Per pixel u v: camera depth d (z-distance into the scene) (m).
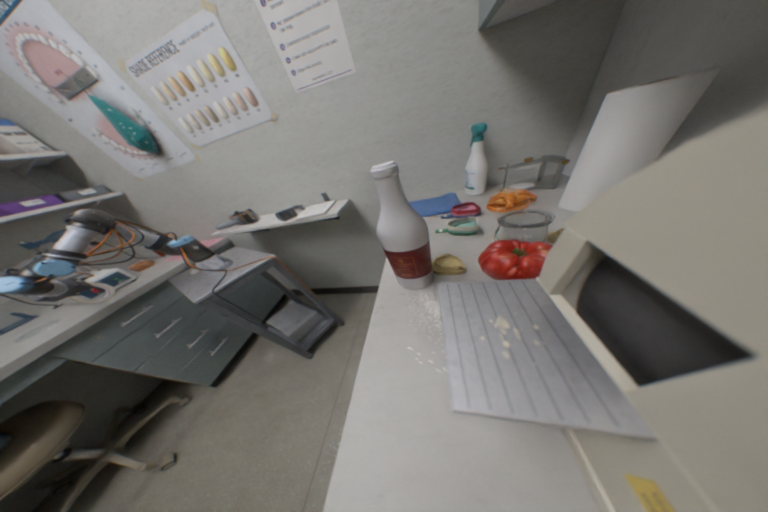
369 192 0.916
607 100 0.360
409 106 0.649
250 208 1.093
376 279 1.480
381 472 0.192
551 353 0.140
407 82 0.604
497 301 0.187
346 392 1.015
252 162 0.877
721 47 0.319
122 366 0.840
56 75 0.714
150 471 0.926
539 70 0.549
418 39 0.534
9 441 0.717
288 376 1.169
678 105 0.317
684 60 0.363
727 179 0.065
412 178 0.837
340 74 0.610
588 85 0.558
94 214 0.589
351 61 0.584
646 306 0.117
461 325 0.175
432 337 0.299
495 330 0.164
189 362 1.062
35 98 0.787
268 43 0.578
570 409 0.113
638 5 0.424
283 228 1.182
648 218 0.089
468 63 0.556
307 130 0.746
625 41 0.458
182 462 0.926
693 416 0.082
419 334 0.309
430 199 0.809
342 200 0.948
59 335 0.700
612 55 0.492
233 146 0.832
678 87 0.302
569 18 0.476
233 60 0.617
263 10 0.530
